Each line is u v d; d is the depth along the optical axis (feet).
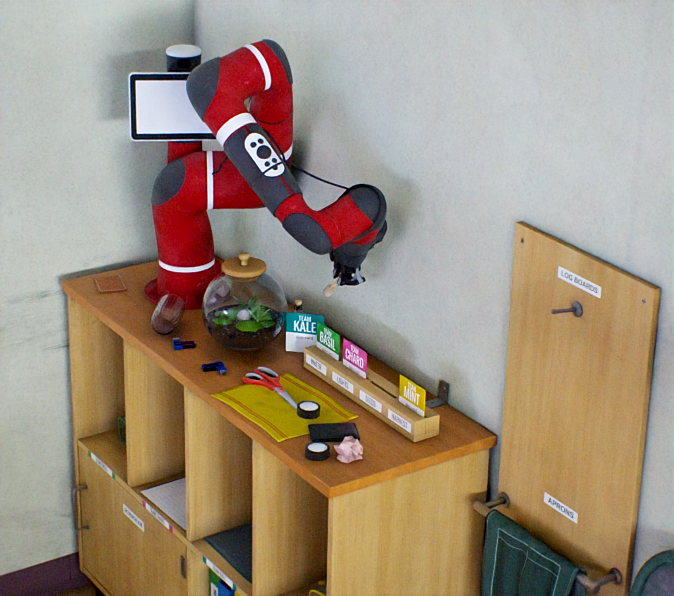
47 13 13.254
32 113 13.471
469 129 11.188
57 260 14.050
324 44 12.444
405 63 11.642
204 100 11.706
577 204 10.426
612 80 9.938
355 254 11.970
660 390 10.129
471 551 11.867
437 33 11.269
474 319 11.567
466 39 11.021
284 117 12.376
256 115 12.414
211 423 12.686
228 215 14.194
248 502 13.150
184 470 13.940
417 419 11.451
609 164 10.108
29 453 14.530
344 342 12.150
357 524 11.154
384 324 12.523
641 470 10.397
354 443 11.170
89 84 13.671
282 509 12.056
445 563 11.758
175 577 13.308
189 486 12.770
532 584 11.022
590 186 10.291
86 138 13.821
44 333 14.215
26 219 13.759
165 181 12.964
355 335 12.893
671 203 9.731
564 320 10.663
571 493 10.955
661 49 9.548
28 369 14.244
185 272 13.436
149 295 13.585
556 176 10.540
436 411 11.905
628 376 10.257
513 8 10.561
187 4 13.931
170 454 13.804
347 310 12.917
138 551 13.819
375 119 12.085
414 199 11.878
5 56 13.176
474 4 10.878
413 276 12.080
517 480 11.422
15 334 14.060
